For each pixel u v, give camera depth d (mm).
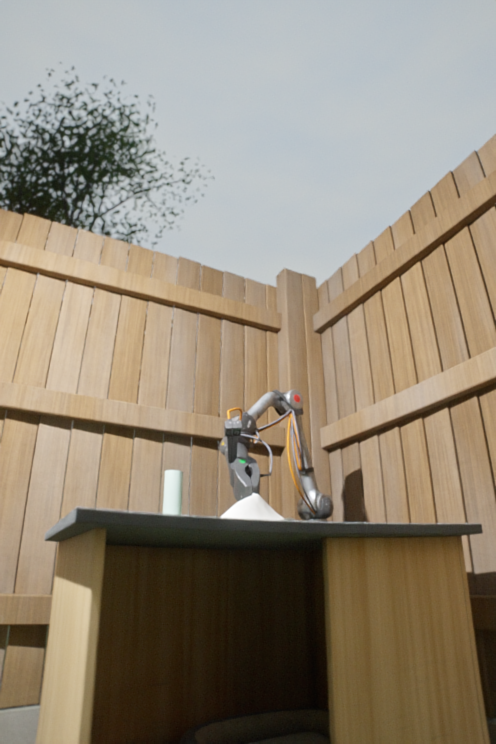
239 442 1301
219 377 1898
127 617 1230
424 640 909
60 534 911
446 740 844
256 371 1994
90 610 647
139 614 1249
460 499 1283
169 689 1206
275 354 2078
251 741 1132
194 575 1367
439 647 920
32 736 1147
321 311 2093
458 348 1400
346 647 820
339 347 1991
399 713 818
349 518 1716
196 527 725
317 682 1398
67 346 1628
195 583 1359
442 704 871
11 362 1512
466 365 1311
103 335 1714
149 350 1782
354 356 1886
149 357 1772
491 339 1293
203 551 1410
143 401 1693
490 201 1343
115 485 1534
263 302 2164
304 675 1405
